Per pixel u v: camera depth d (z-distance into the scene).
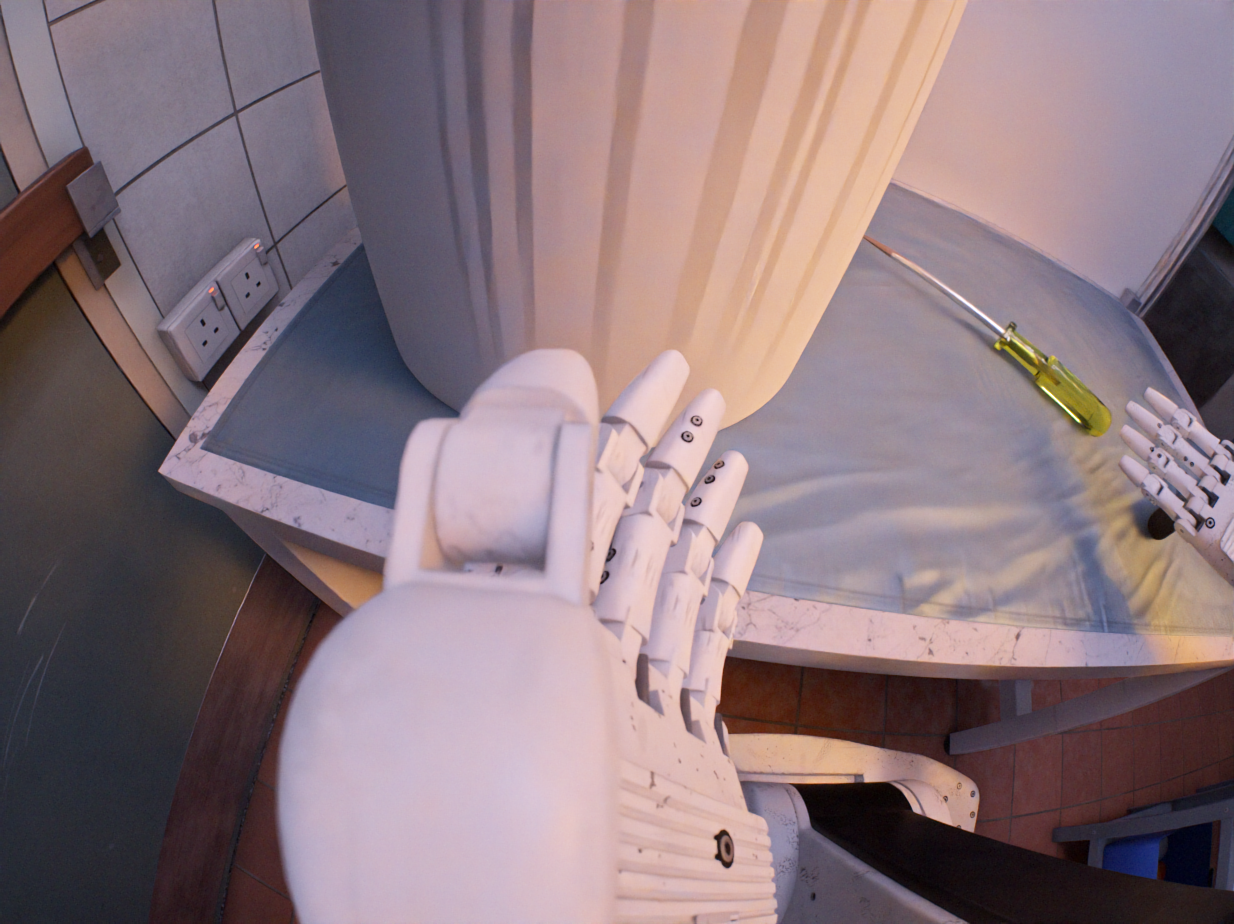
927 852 0.214
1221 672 0.256
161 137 0.279
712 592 0.143
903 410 0.277
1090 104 0.333
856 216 0.161
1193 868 0.304
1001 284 0.416
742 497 0.230
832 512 0.230
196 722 0.489
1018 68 0.349
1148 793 0.639
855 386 0.283
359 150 0.135
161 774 0.396
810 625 0.198
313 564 0.304
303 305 0.280
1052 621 0.203
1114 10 0.210
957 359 0.318
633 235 0.138
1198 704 0.772
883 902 0.178
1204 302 0.502
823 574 0.211
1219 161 0.257
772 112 0.107
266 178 0.459
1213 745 0.668
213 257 0.424
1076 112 0.353
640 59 0.093
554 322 0.170
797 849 0.293
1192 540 0.170
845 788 0.360
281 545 0.272
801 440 0.254
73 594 0.291
